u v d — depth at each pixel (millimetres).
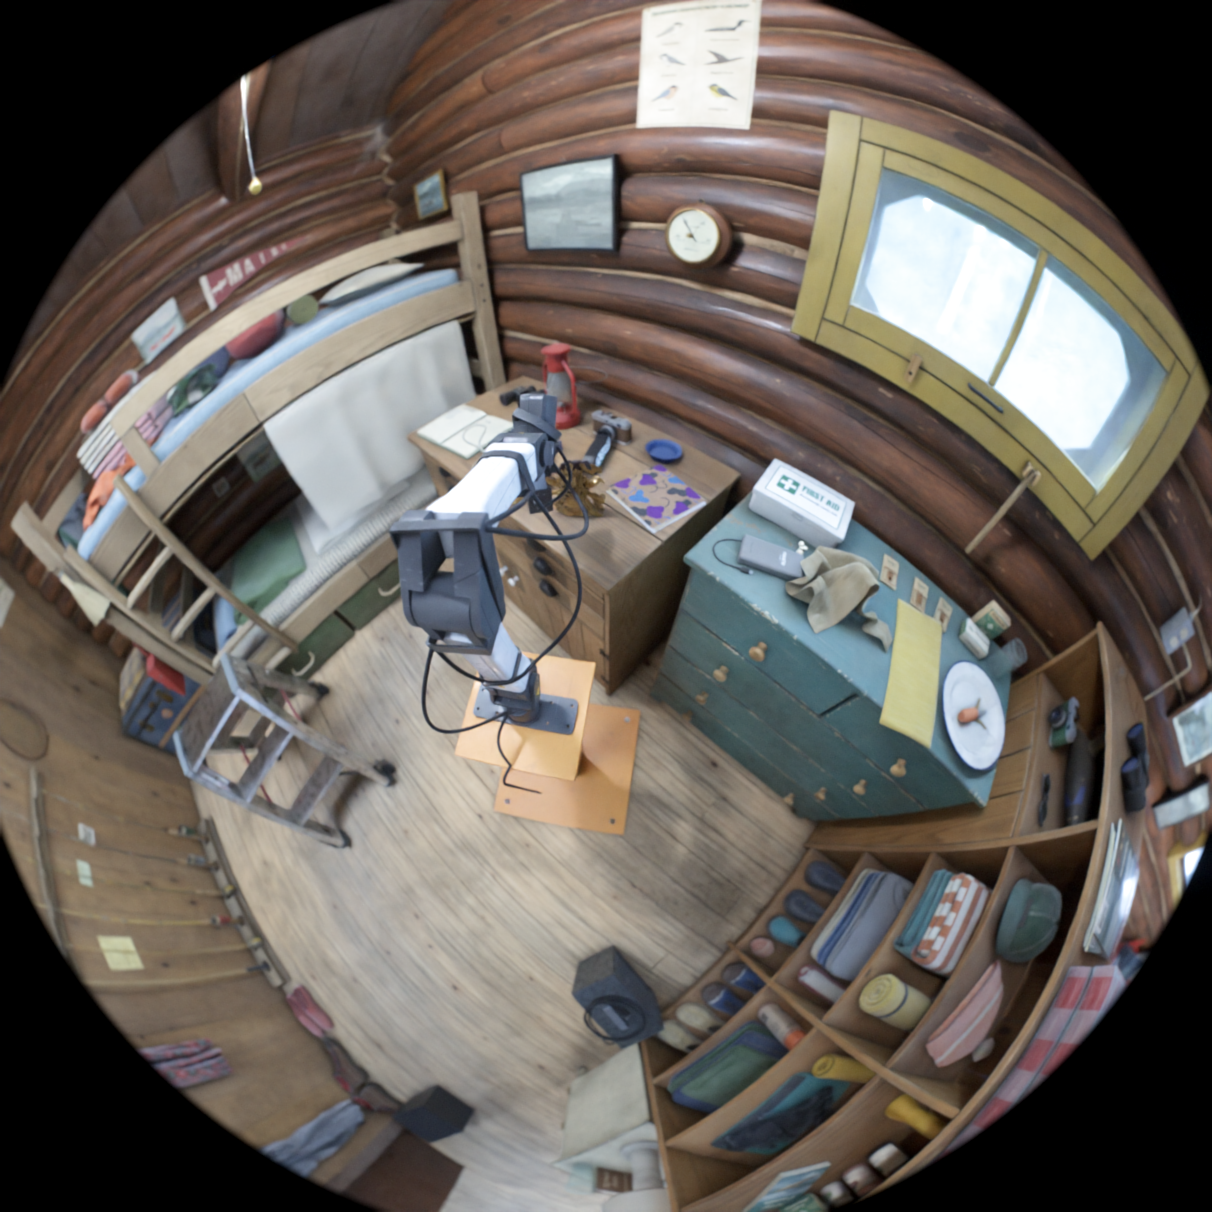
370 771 1183
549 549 870
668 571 1096
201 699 711
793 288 528
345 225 838
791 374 732
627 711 1495
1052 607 435
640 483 963
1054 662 435
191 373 469
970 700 530
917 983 327
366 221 902
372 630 1704
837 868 1033
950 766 468
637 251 681
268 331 640
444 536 336
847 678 581
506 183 643
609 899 1108
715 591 730
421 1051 620
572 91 270
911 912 450
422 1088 469
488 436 1090
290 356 720
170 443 511
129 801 533
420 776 1342
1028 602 497
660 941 1008
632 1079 479
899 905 567
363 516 1486
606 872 1166
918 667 579
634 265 736
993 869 361
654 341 897
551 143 473
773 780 1134
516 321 1181
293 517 1553
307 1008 566
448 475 1117
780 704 811
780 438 868
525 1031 763
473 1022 765
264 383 680
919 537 709
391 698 1518
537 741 645
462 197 659
